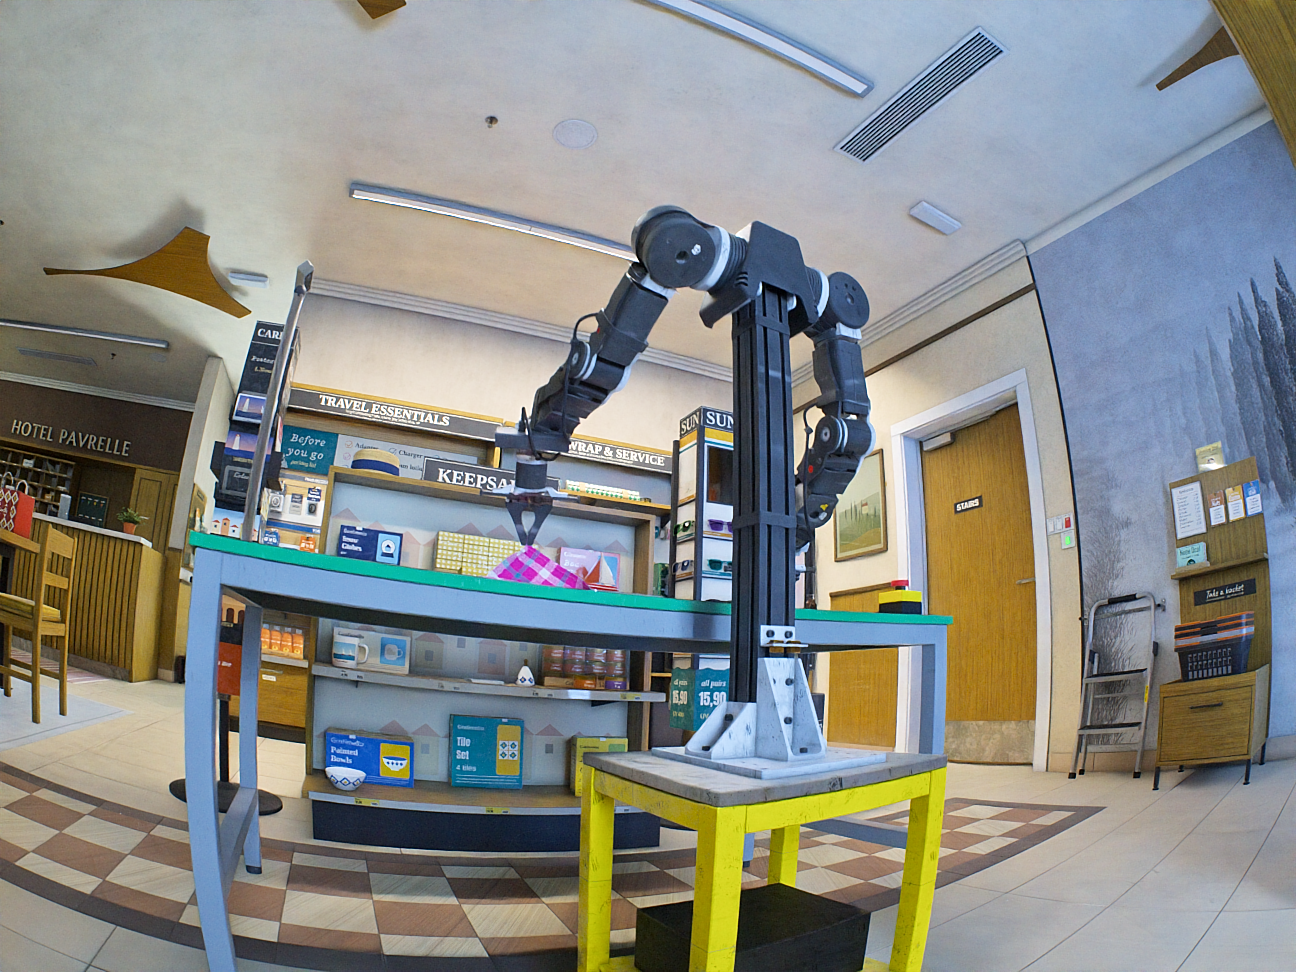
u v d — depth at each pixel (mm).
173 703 3281
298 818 1671
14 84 1549
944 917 1120
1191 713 1717
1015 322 3351
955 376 3772
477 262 3931
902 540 4005
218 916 589
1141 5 1472
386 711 1978
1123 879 1037
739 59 2350
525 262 3940
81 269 3420
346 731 1842
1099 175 2576
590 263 3947
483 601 890
